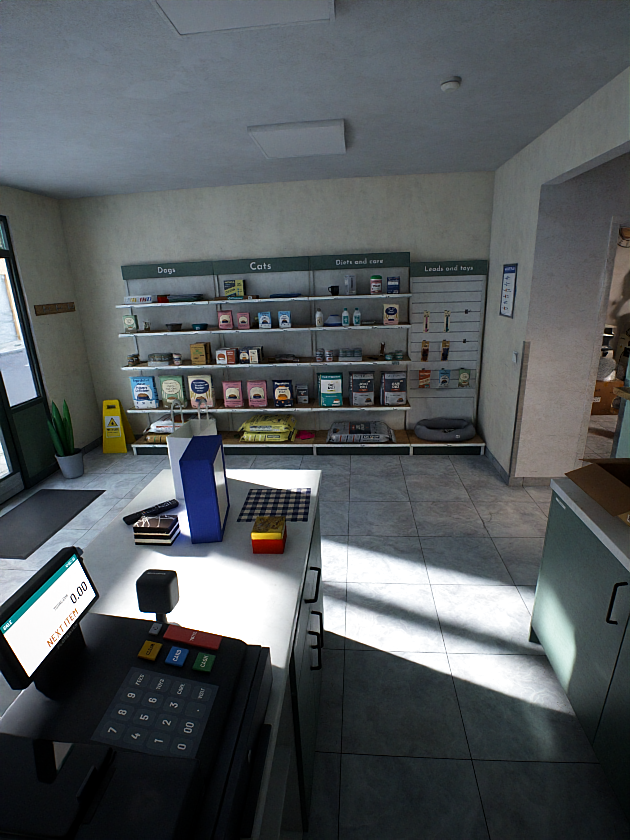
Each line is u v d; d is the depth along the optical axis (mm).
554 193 2914
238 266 4267
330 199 4063
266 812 995
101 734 637
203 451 1396
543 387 3347
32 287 3939
